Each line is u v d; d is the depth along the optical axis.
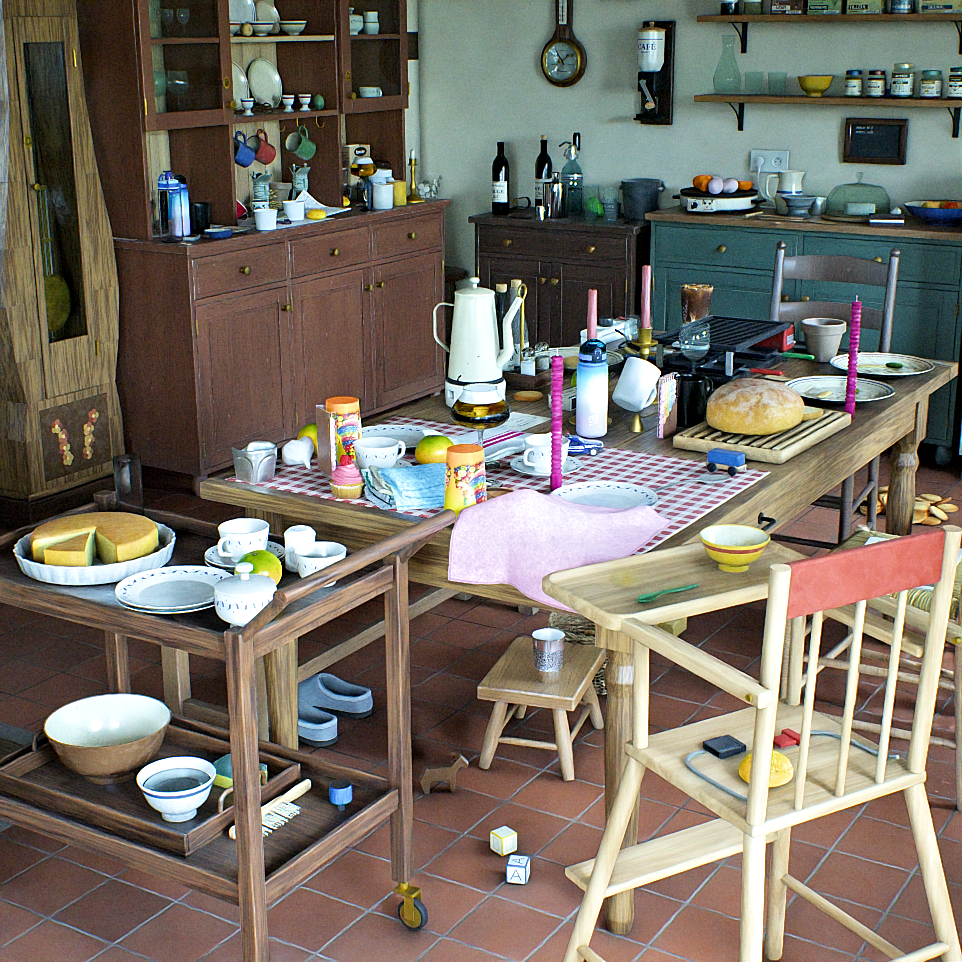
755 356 3.854
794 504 3.174
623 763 2.707
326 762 2.850
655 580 2.376
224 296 5.349
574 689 3.367
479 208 6.995
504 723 3.504
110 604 2.541
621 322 4.281
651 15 6.336
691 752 2.279
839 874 3.013
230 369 5.435
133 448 5.525
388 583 2.636
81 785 2.818
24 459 5.010
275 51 6.103
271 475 2.974
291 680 3.113
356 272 5.978
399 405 6.691
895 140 5.924
